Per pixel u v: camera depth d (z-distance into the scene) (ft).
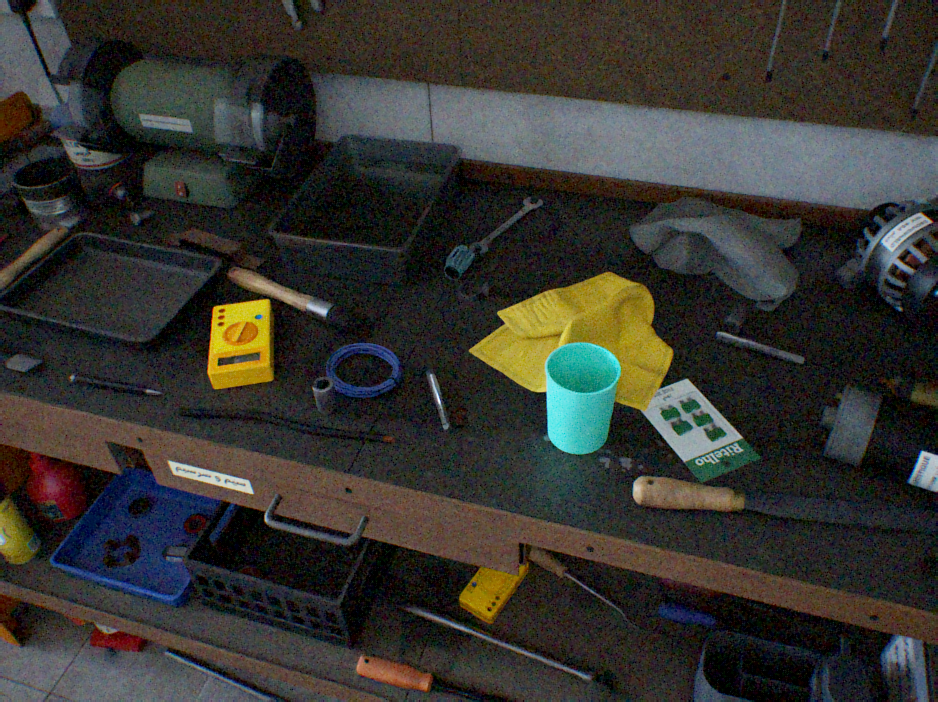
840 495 2.603
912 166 3.485
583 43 3.441
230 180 3.962
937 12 2.965
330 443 2.843
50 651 5.298
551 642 4.296
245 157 3.609
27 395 3.075
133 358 3.210
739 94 3.384
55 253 3.607
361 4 3.629
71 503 4.915
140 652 5.272
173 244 3.785
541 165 4.040
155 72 3.797
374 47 3.752
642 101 3.533
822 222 3.705
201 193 3.993
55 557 4.625
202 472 3.097
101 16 4.097
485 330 3.262
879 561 2.421
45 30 4.420
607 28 3.368
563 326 3.184
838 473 2.669
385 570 4.583
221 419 2.947
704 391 2.967
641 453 2.761
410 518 2.865
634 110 3.699
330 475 2.750
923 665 3.571
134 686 5.104
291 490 2.986
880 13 3.023
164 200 4.087
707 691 3.738
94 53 3.815
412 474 2.728
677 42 3.319
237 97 3.498
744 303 3.331
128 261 3.678
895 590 2.348
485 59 3.624
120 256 3.696
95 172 4.323
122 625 4.478
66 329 3.297
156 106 3.769
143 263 3.659
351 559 4.687
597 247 3.658
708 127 3.647
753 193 3.793
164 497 5.085
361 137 4.035
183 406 3.003
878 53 3.117
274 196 4.079
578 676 4.105
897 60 3.113
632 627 4.343
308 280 3.550
